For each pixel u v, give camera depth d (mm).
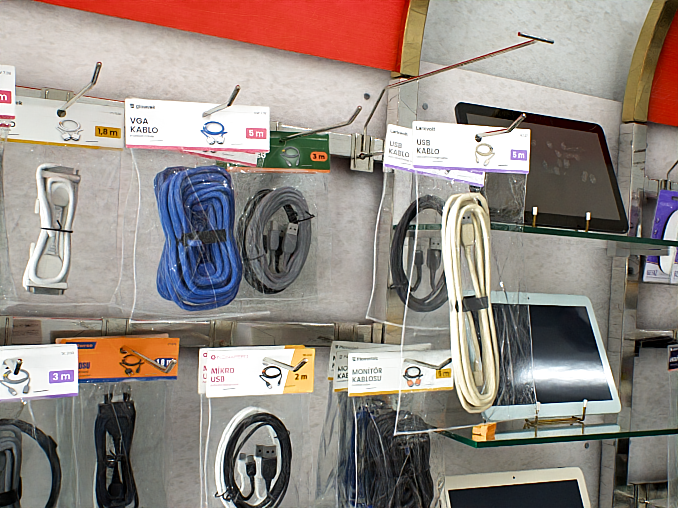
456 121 1026
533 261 1154
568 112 1181
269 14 933
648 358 1269
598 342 1112
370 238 1026
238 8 915
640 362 1260
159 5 874
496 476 1059
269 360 783
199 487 923
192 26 892
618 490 1200
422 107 1060
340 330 980
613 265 1223
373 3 991
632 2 1268
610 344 1218
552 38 1191
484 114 1041
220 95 928
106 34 866
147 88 888
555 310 1095
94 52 860
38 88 815
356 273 1017
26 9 828
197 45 914
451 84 1081
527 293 1081
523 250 1145
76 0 833
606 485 1208
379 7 996
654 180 1238
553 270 1172
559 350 1067
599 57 1236
